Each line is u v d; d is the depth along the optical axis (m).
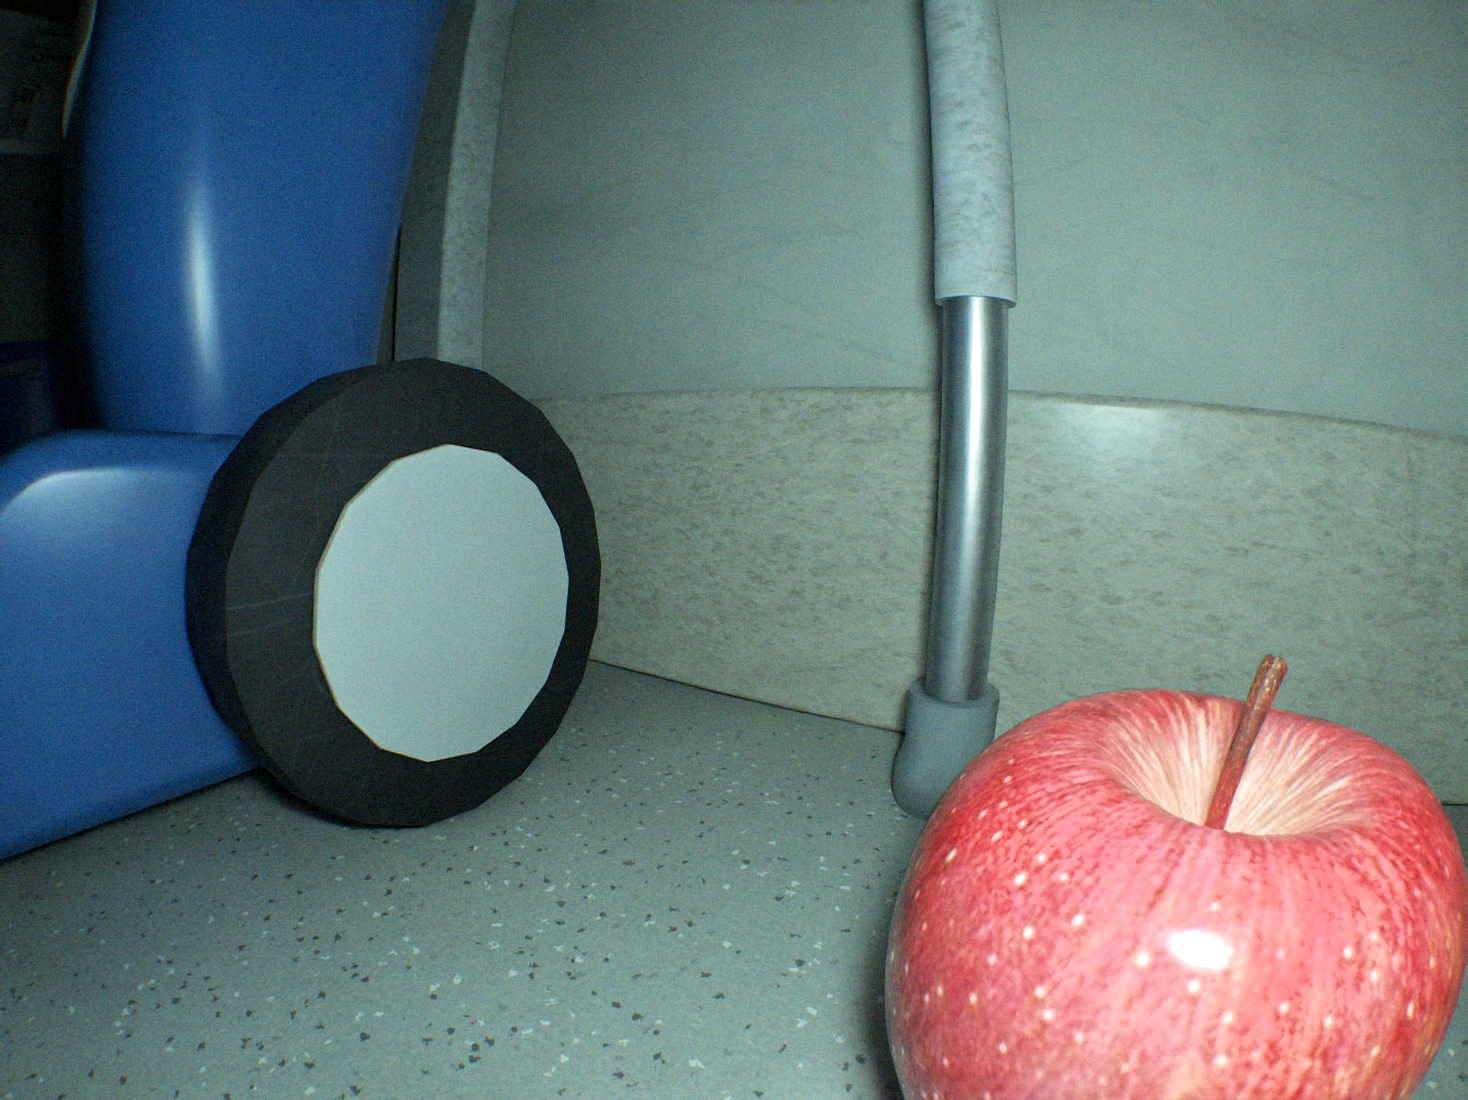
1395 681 0.140
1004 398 0.158
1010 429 0.193
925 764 0.172
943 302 0.160
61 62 0.380
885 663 0.225
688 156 0.247
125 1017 0.065
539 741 0.184
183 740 0.122
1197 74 0.150
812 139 0.221
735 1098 0.085
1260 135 0.145
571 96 0.272
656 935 0.126
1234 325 0.165
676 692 0.263
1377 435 0.136
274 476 0.109
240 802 0.149
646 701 0.253
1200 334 0.171
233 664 0.104
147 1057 0.059
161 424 0.130
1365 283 0.139
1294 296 0.153
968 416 0.157
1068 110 0.175
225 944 0.095
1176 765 0.073
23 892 0.079
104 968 0.073
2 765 0.075
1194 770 0.073
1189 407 0.165
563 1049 0.092
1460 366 0.125
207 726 0.129
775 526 0.237
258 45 0.109
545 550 0.177
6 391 0.393
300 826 0.145
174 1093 0.055
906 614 0.218
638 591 0.273
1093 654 0.190
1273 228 0.151
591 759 0.204
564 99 0.274
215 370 0.137
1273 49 0.133
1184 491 0.169
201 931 0.096
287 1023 0.082
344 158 0.148
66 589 0.094
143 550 0.112
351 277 0.167
